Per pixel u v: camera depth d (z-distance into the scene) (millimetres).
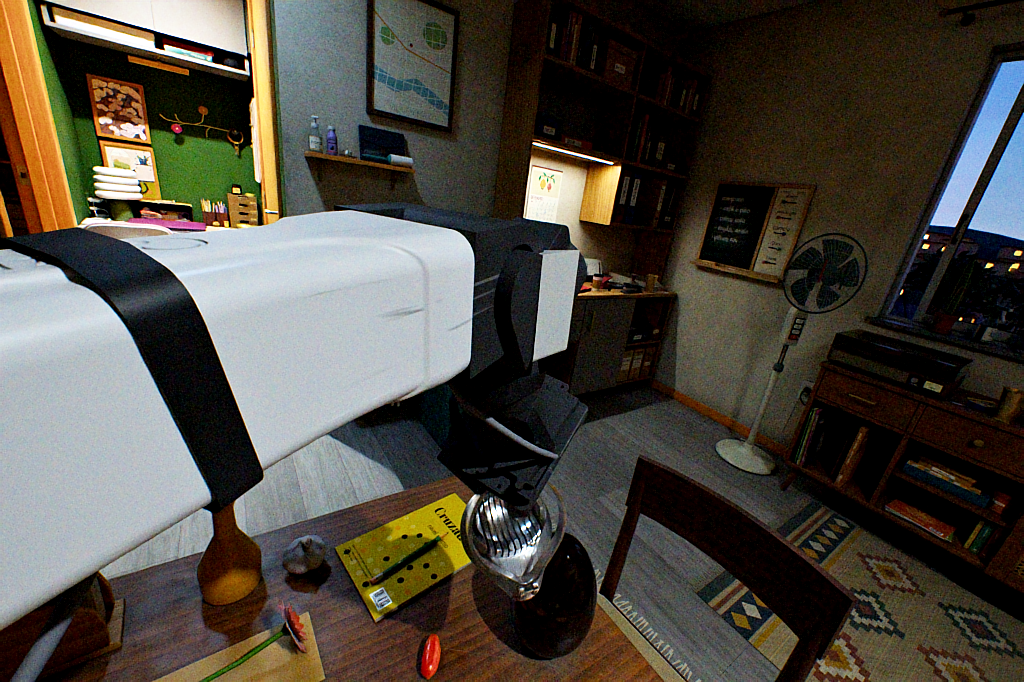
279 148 1822
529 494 284
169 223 2567
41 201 2083
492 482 291
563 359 2688
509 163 2221
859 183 2101
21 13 1865
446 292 131
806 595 628
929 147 1883
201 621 473
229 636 462
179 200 2800
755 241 2531
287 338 93
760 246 2509
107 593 458
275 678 430
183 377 75
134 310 67
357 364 113
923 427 1674
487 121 2197
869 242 2089
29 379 58
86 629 413
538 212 2580
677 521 810
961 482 1664
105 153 2515
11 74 1898
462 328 144
